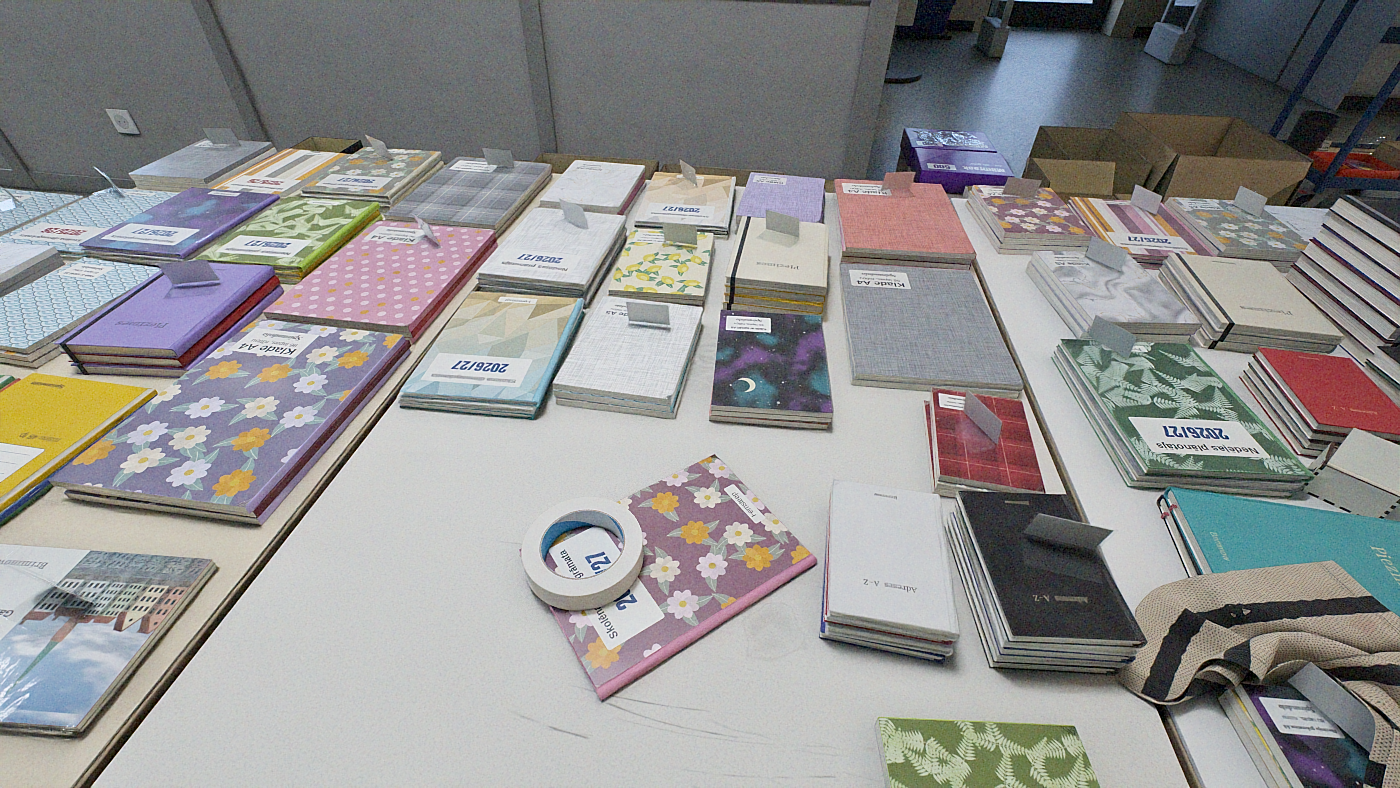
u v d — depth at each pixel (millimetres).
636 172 1283
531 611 574
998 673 538
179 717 500
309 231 1060
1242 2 4708
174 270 873
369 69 2157
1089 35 5488
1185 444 708
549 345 842
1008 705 518
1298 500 692
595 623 556
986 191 1235
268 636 552
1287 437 765
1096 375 801
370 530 639
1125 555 631
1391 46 3605
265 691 516
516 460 717
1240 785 476
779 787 469
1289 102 2723
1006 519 589
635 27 1968
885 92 4032
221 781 466
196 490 632
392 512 657
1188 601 575
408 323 864
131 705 503
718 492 674
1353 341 901
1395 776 423
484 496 676
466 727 497
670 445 740
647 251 1046
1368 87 3734
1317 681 478
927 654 543
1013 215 1151
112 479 641
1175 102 3945
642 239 1079
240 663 533
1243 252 1069
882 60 1924
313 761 477
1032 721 509
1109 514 671
